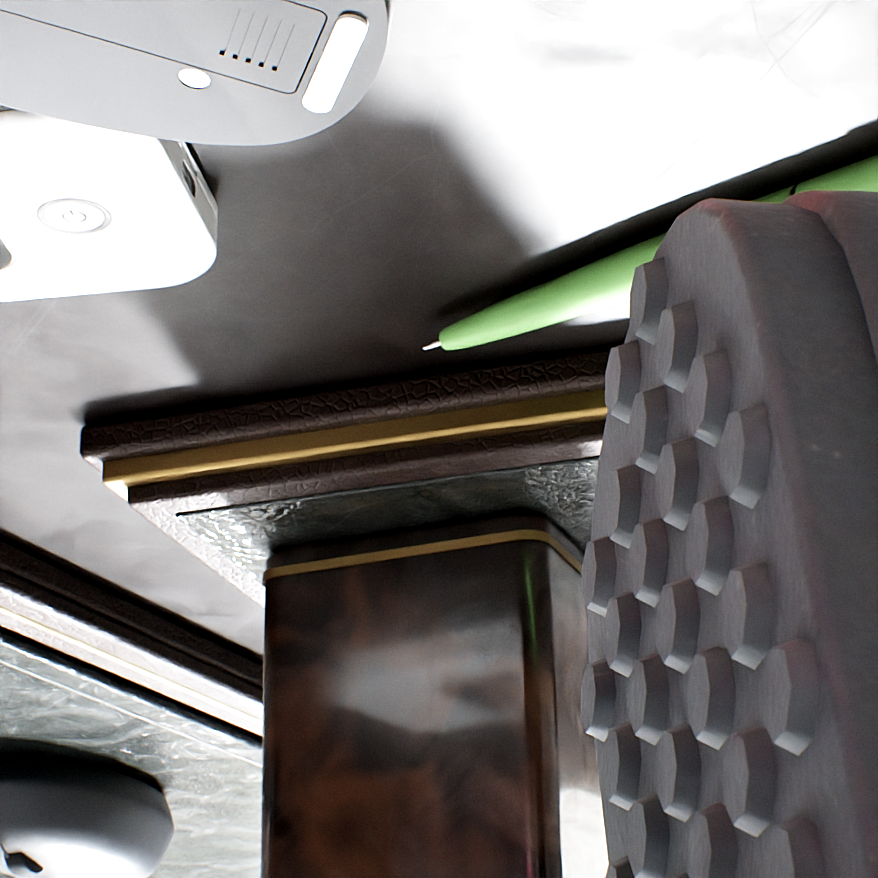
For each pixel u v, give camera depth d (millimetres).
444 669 439
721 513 62
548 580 442
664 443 70
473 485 433
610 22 309
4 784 631
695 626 65
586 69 321
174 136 261
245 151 342
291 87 247
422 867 425
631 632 72
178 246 346
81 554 521
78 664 564
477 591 443
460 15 307
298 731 447
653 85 326
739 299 63
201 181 344
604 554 77
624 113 333
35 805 633
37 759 639
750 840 58
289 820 440
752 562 60
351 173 349
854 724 51
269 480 434
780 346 60
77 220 338
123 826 655
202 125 258
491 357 418
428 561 450
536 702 429
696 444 67
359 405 425
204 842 767
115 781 654
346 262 379
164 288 387
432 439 423
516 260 379
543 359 416
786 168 350
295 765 444
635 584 71
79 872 657
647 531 70
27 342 407
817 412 58
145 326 402
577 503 444
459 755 431
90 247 346
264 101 251
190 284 386
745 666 60
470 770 428
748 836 58
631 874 70
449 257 378
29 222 338
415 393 422
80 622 531
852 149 345
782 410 58
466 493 438
